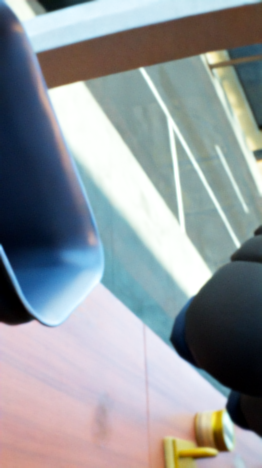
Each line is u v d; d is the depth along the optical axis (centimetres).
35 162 36.8
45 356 59.1
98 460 62.7
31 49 35.8
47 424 55.0
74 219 37.8
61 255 37.6
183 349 7.1
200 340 6.5
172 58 49.1
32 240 38.0
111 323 79.0
